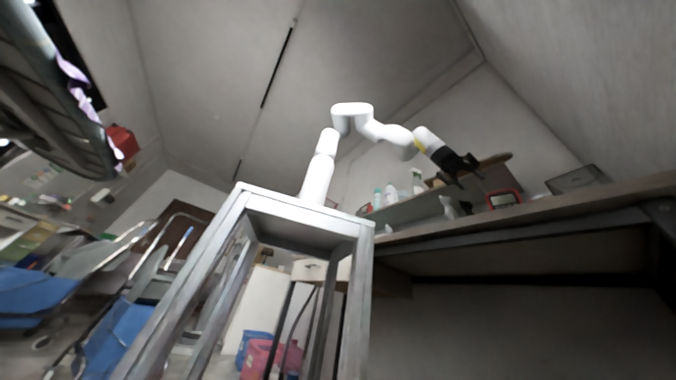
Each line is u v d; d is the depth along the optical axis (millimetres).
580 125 518
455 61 1690
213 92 2416
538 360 574
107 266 1465
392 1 1442
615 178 507
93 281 1685
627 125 333
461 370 701
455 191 887
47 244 2405
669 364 428
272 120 2632
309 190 597
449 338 776
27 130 497
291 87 2172
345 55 1803
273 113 2528
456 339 756
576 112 494
